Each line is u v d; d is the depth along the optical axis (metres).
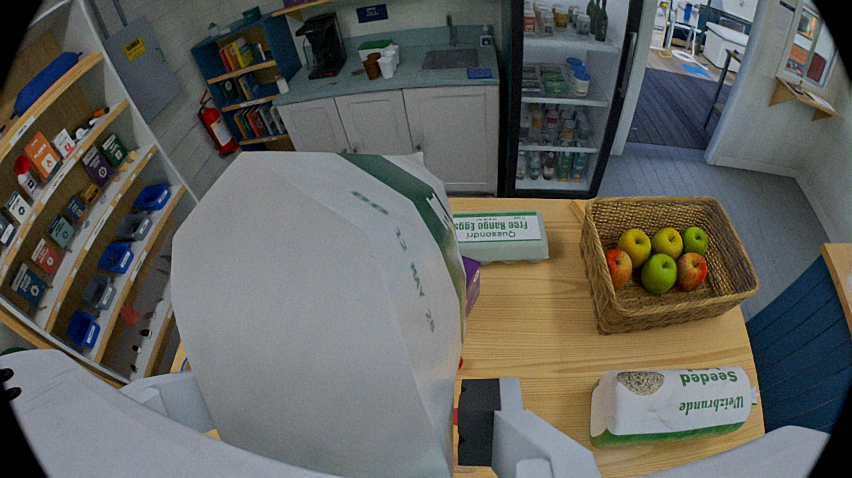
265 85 2.180
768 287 1.465
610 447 0.397
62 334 0.904
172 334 1.720
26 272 0.670
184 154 1.866
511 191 2.017
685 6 3.228
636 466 0.390
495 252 0.628
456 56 1.854
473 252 0.633
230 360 0.057
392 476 0.058
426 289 0.067
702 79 3.231
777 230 1.702
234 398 0.059
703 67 3.454
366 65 1.590
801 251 1.532
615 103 1.421
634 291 0.582
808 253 1.499
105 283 1.091
